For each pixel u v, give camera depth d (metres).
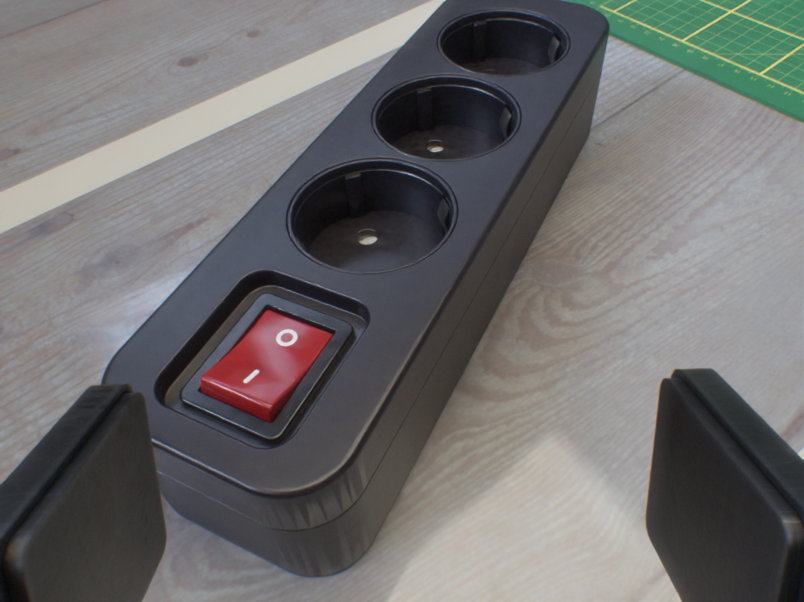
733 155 0.341
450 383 0.248
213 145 0.364
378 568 0.216
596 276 0.293
